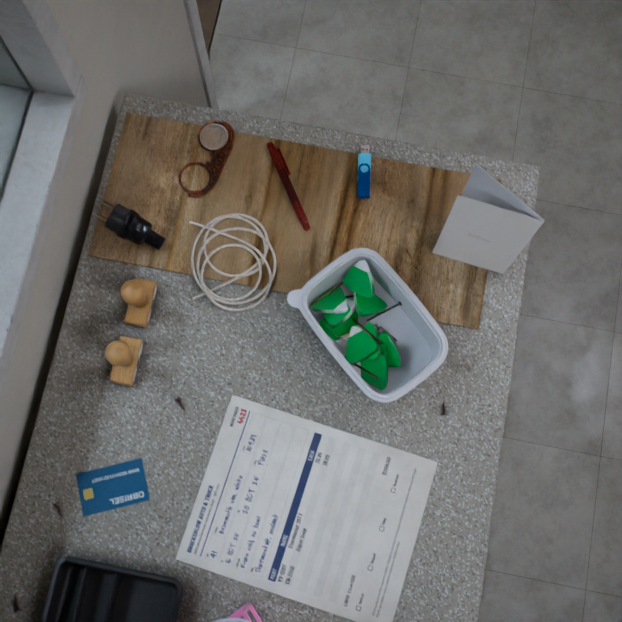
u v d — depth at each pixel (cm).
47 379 114.4
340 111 227.7
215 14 234.9
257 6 235.5
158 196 120.3
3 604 107.4
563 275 216.5
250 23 234.2
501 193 99.7
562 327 213.2
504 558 199.8
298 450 111.9
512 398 208.9
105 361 114.9
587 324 213.4
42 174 107.0
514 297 116.9
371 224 119.2
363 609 107.1
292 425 112.7
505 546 200.5
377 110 227.7
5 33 96.9
